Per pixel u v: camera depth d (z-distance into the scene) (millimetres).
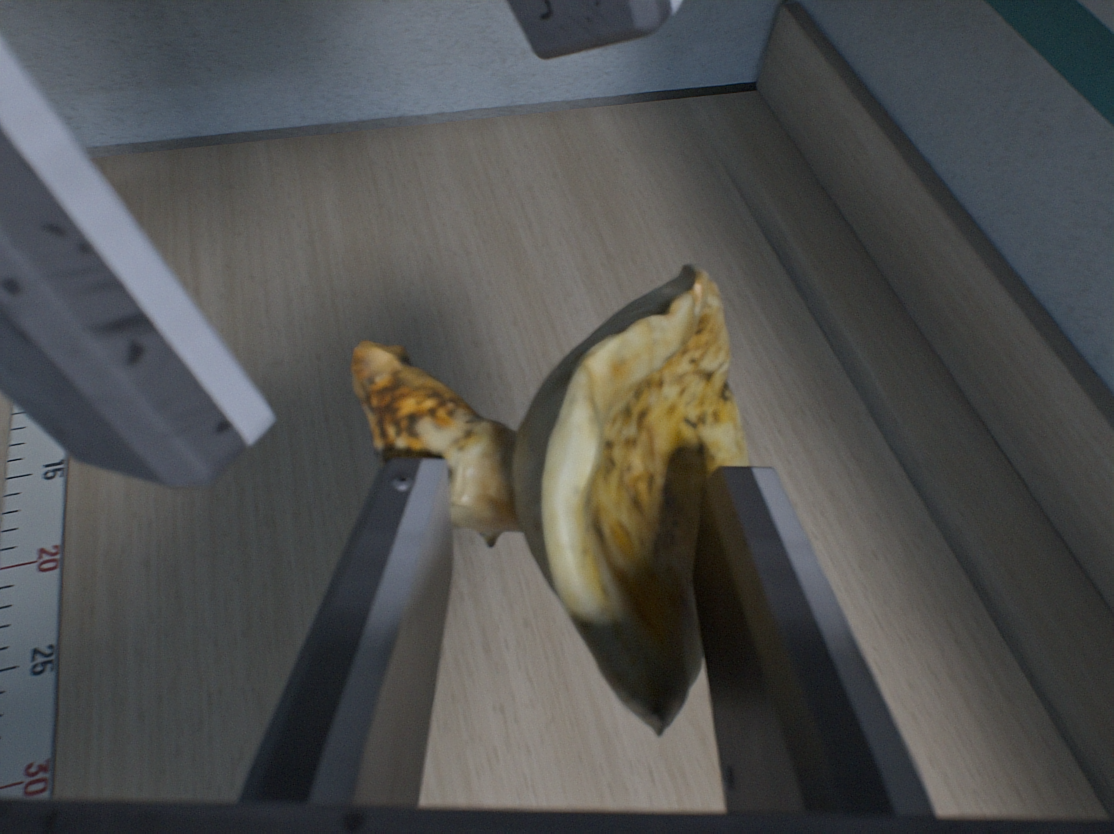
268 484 426
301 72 571
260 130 597
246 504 418
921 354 518
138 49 528
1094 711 396
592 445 82
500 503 113
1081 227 421
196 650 375
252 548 405
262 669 372
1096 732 390
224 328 481
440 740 362
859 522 444
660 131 624
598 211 567
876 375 504
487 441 115
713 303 117
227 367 62
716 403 132
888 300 542
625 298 522
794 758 67
